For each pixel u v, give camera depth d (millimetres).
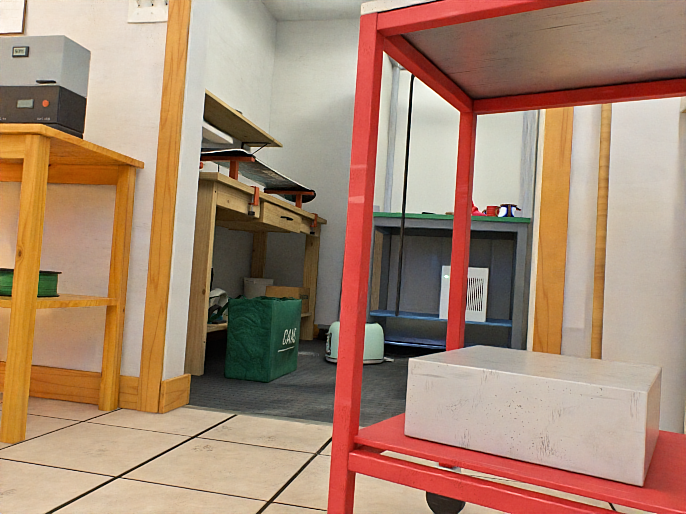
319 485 1181
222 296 2929
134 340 1715
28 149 1339
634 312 1418
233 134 3520
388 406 1970
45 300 1408
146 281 1716
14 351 1320
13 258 1823
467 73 952
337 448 743
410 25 733
